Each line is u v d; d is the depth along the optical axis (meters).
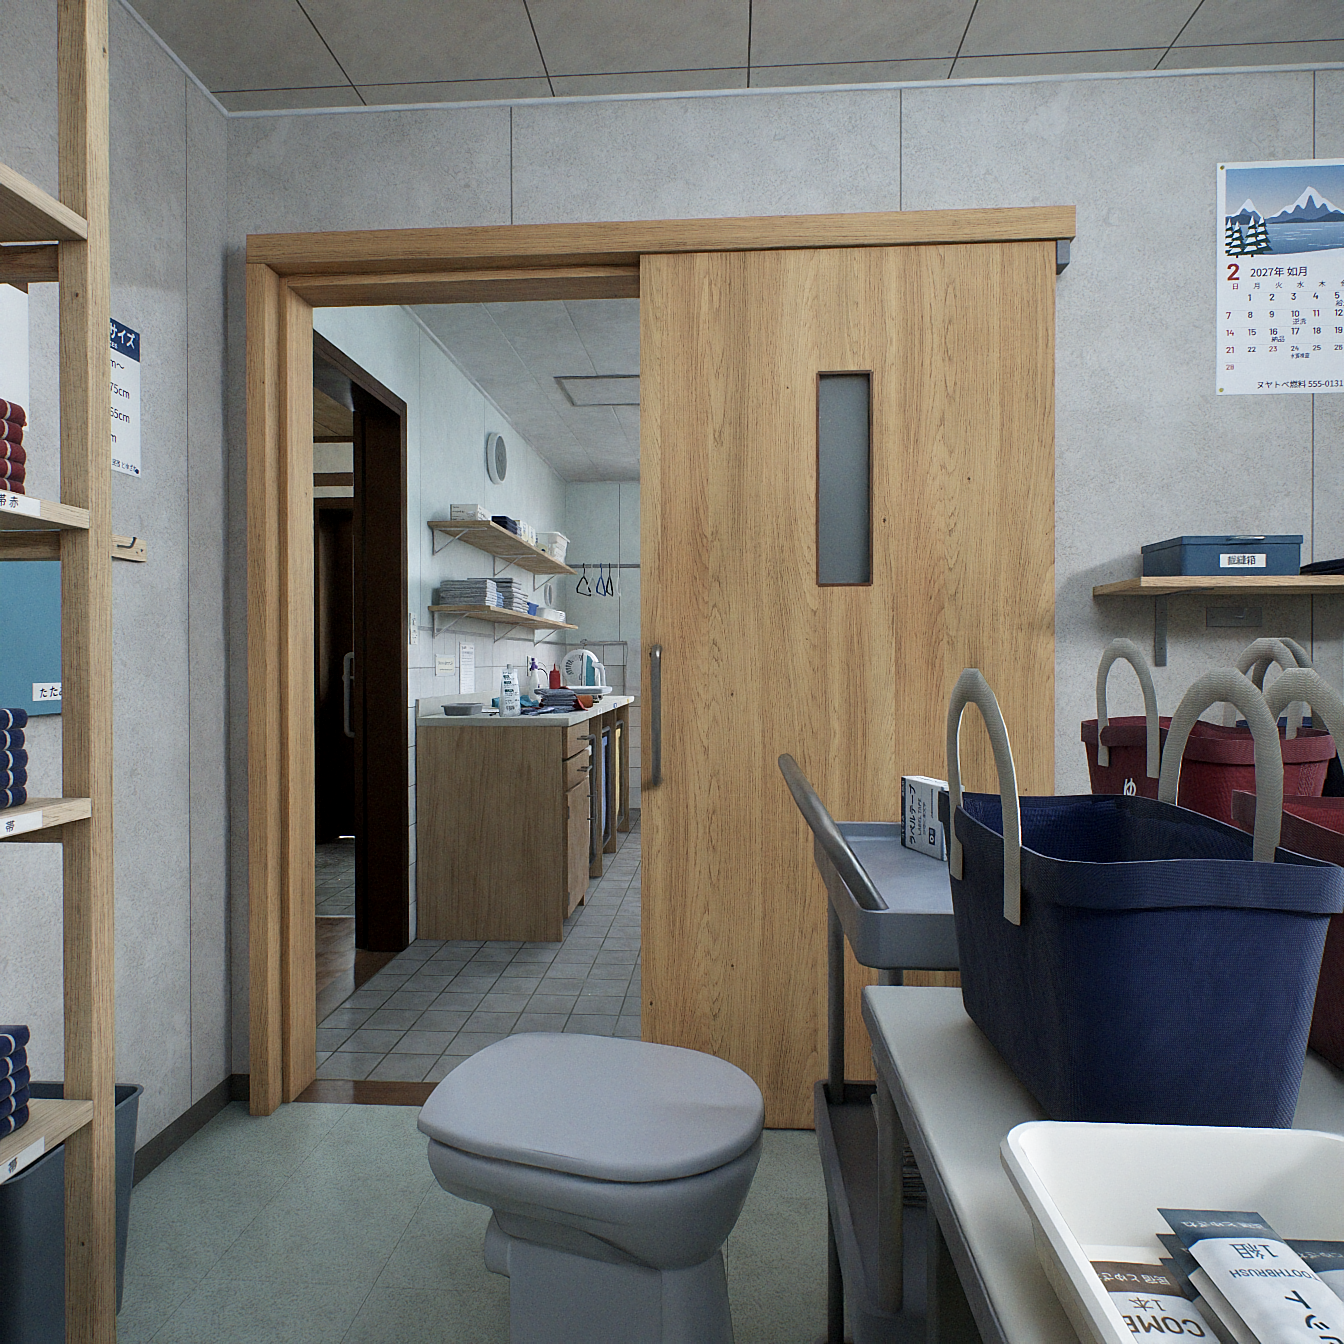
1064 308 2.011
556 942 3.376
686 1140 1.177
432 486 3.614
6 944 1.489
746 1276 1.537
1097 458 2.009
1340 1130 0.505
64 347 1.104
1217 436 1.991
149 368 1.856
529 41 1.891
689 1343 1.213
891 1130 0.769
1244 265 1.981
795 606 2.002
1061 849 0.680
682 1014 2.026
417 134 2.109
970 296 1.970
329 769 5.322
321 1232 1.657
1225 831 0.541
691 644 2.018
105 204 1.132
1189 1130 0.407
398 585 3.255
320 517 5.208
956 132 2.024
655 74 1.998
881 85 2.027
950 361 1.974
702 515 2.014
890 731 1.990
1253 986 0.435
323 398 4.437
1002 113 2.017
